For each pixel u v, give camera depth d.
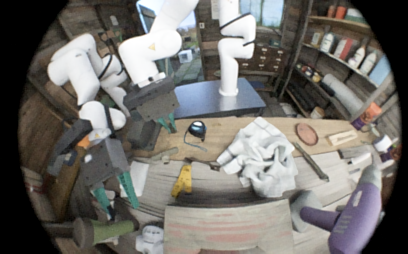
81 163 0.133
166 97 0.264
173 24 0.201
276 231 0.107
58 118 0.323
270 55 1.110
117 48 0.817
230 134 0.354
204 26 1.075
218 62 1.627
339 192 0.158
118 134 0.550
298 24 0.784
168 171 0.295
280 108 1.570
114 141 0.186
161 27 0.194
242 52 0.357
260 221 0.124
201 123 0.351
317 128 0.318
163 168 0.303
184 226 0.131
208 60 1.601
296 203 0.173
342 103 0.499
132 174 0.276
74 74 0.120
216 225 0.130
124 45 0.126
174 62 4.126
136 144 0.329
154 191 0.258
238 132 0.346
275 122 0.364
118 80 0.421
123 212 0.212
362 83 0.294
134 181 0.259
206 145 0.338
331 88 0.589
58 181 0.145
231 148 0.288
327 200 0.162
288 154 0.251
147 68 0.185
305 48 0.909
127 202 0.234
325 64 0.677
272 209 0.131
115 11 0.534
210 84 0.683
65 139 0.088
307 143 0.276
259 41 1.211
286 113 1.443
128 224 0.161
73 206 0.147
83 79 0.145
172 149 0.316
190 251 0.104
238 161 0.273
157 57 0.184
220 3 0.210
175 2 0.130
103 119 0.194
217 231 0.124
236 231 0.120
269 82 1.749
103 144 0.155
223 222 0.132
